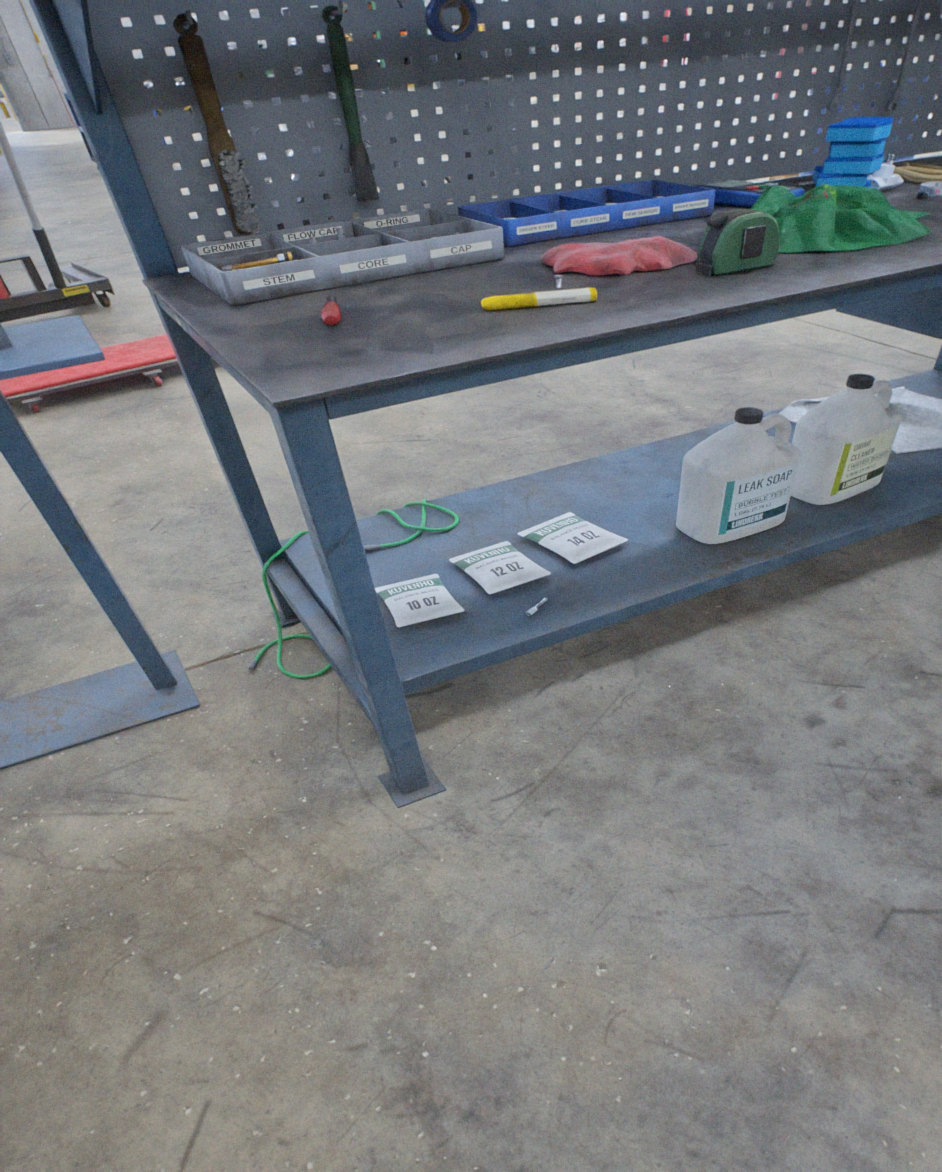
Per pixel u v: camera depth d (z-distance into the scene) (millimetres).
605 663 1520
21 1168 890
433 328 854
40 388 2772
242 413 2658
